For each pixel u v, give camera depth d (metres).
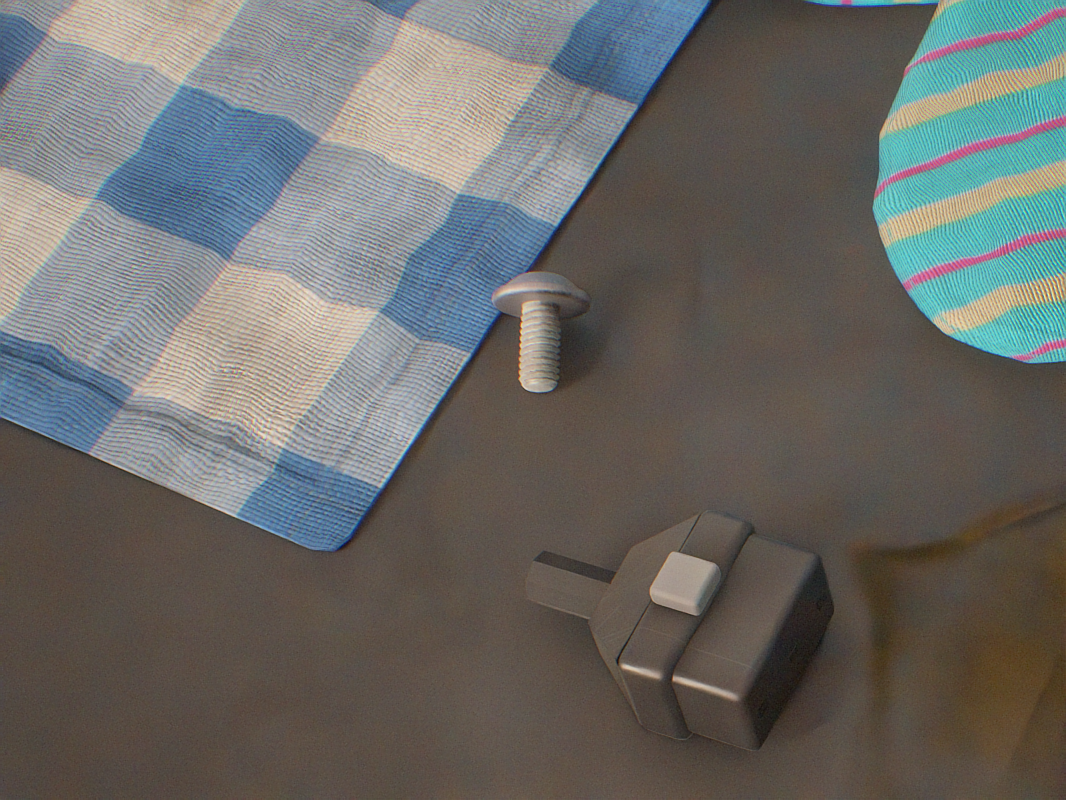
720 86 0.481
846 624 0.429
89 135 0.480
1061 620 0.428
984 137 0.470
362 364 0.455
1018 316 0.451
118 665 0.431
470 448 0.448
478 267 0.463
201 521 0.443
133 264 0.466
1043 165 0.467
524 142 0.475
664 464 0.445
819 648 0.428
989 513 0.438
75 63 0.488
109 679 0.430
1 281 0.466
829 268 0.462
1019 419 0.446
